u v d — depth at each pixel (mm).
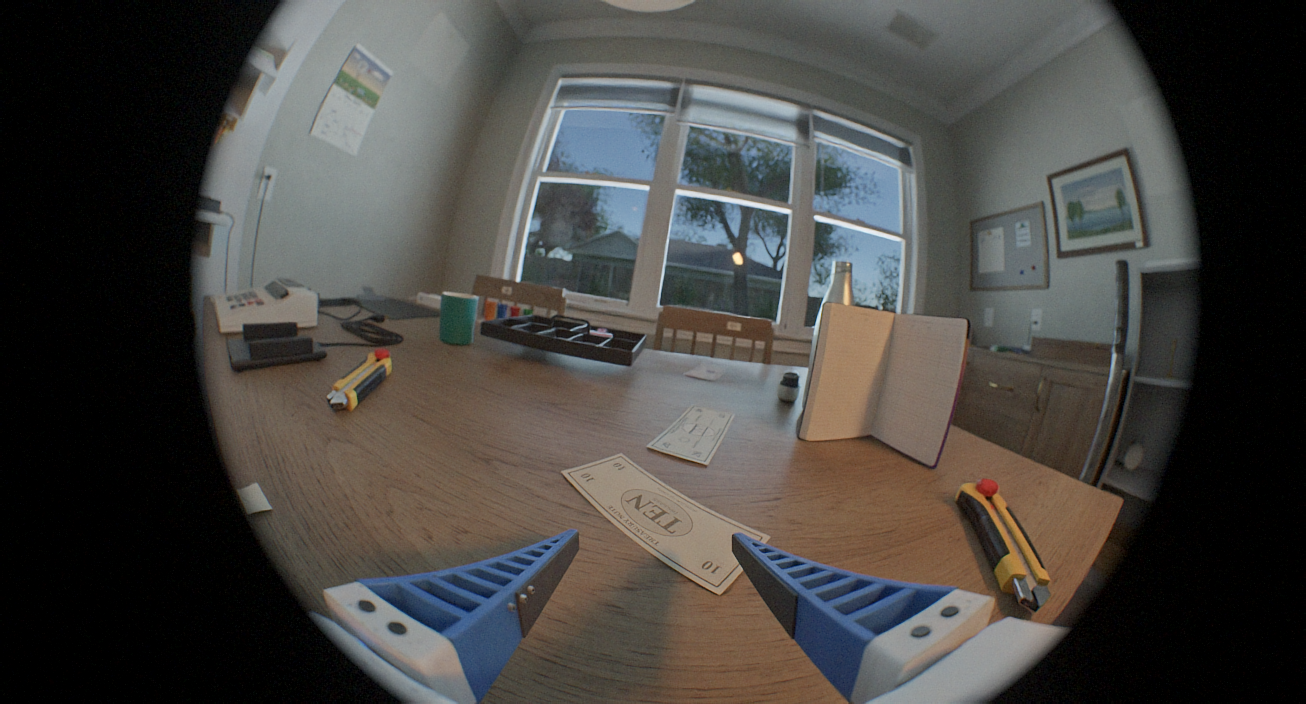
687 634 76
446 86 994
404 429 162
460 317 447
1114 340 166
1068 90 430
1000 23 568
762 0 1166
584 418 312
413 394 224
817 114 1511
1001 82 924
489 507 130
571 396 369
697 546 143
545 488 172
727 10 1293
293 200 332
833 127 1519
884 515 168
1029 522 87
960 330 243
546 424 274
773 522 174
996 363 866
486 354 449
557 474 194
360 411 145
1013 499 128
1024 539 65
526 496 156
